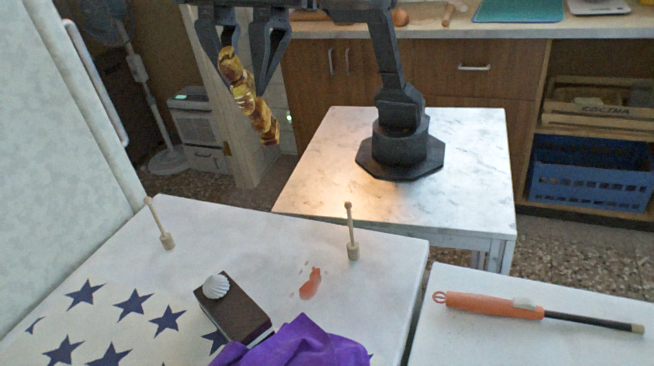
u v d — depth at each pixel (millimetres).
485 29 1408
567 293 575
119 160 794
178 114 2320
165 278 668
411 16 1623
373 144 955
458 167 920
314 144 1076
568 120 1569
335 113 1199
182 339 570
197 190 2404
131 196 834
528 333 536
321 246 681
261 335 534
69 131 693
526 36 1373
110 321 611
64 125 683
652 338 510
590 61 1671
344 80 1762
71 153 701
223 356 499
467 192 849
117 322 608
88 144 728
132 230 777
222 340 561
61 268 710
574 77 1706
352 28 1595
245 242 712
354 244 635
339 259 654
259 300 609
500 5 1564
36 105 638
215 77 1954
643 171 1709
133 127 2599
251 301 555
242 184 2328
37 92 637
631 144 1783
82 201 731
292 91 1893
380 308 572
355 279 618
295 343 517
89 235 752
